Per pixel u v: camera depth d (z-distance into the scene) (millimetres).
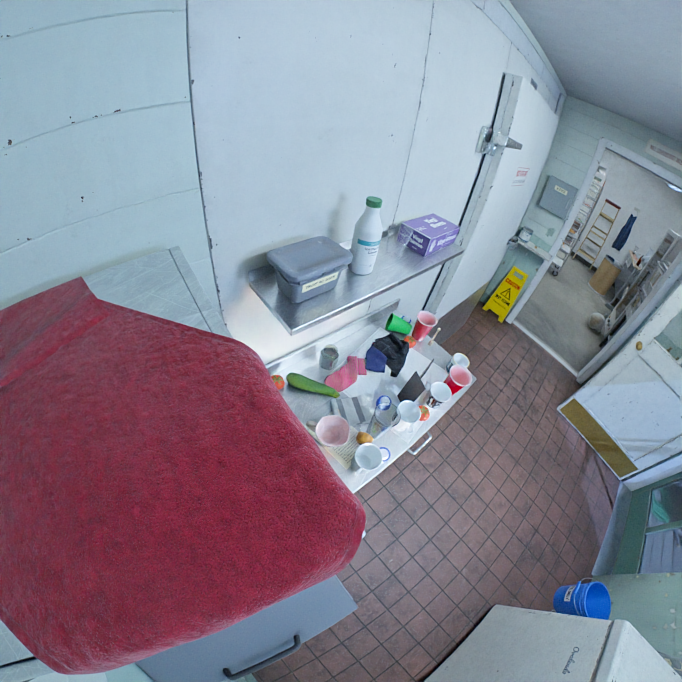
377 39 418
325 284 625
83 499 159
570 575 698
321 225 699
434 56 505
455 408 1785
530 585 752
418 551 1086
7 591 77
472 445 1555
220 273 618
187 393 249
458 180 942
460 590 858
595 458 1261
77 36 197
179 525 160
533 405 1738
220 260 596
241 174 495
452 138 760
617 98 671
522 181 1164
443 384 879
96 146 321
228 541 155
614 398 1166
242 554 148
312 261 580
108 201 385
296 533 162
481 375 1999
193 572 134
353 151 598
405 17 396
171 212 465
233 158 465
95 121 296
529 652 319
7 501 134
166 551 143
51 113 248
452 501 1287
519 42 588
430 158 765
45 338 270
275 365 970
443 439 1611
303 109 467
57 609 84
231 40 316
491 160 904
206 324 325
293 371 1019
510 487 1284
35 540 119
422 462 1502
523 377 1958
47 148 275
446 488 1355
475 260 1388
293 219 637
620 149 974
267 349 915
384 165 681
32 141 254
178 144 394
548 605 613
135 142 353
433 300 1482
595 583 505
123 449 199
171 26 258
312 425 795
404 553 1088
